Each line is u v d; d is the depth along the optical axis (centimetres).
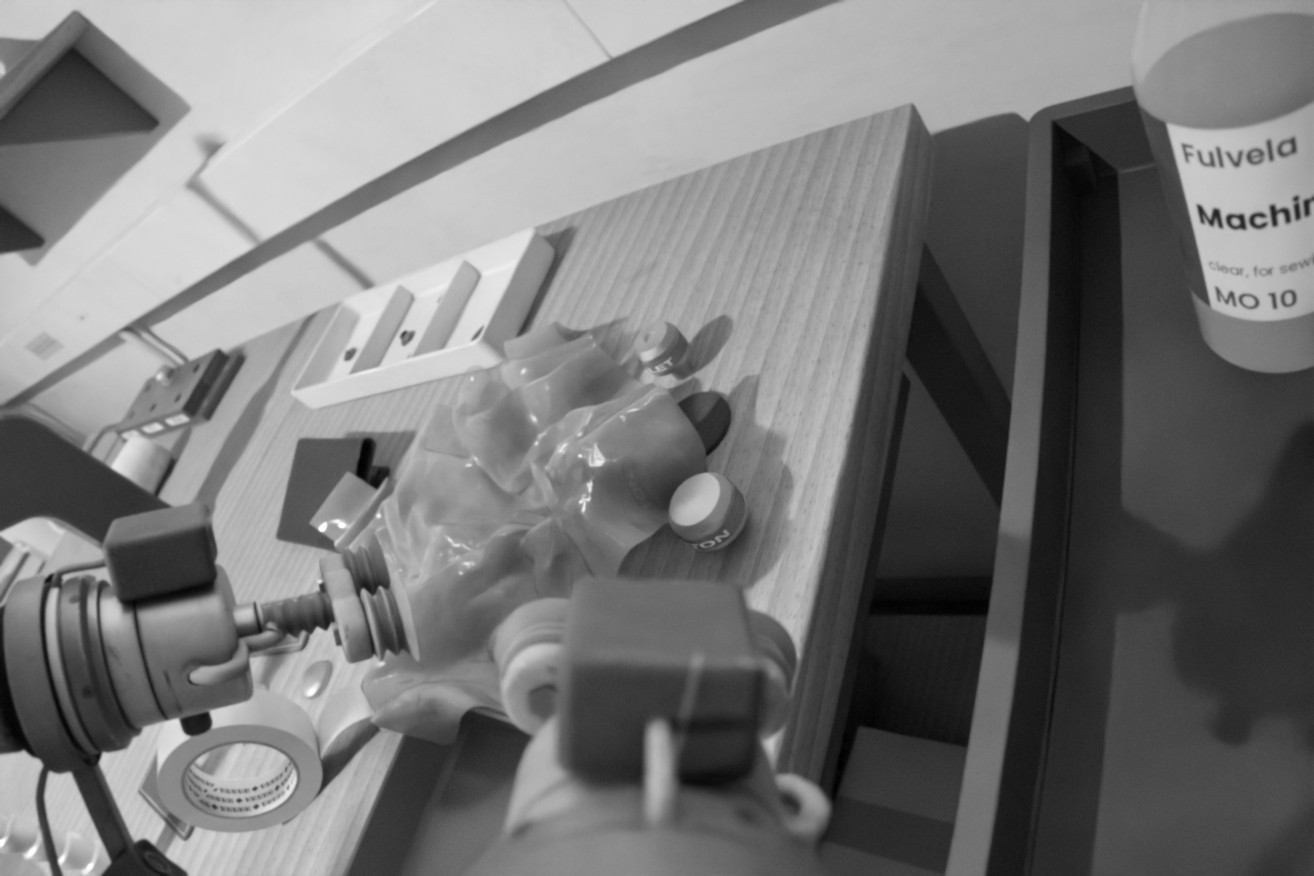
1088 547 31.4
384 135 68.8
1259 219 24.6
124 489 73.5
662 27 53.4
